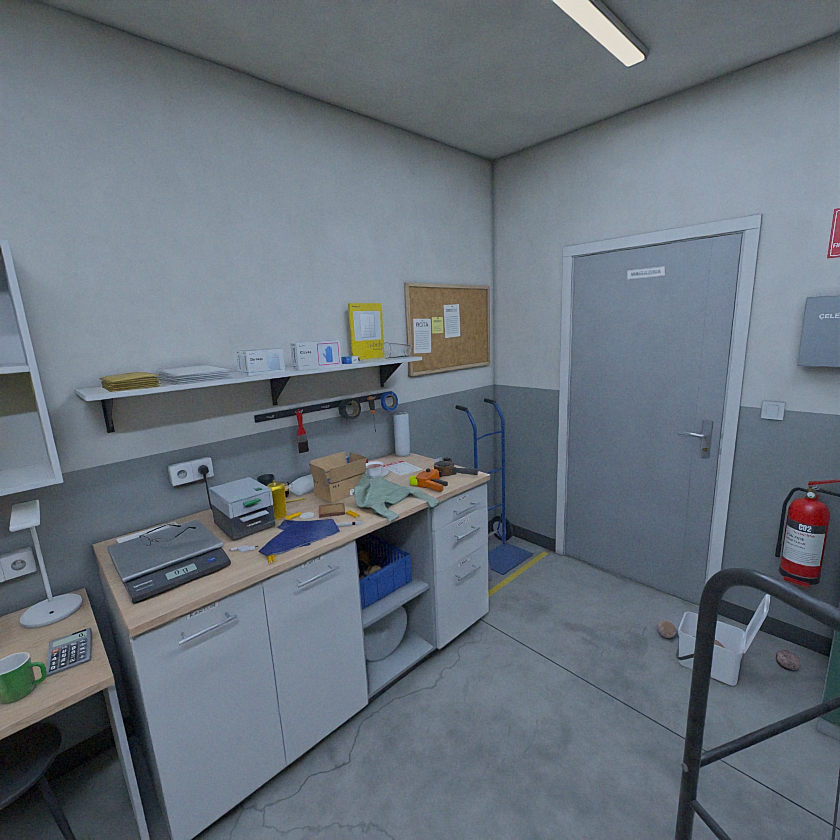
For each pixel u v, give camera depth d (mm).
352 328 2308
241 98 1848
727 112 2038
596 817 1487
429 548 2056
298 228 2093
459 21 1582
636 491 2665
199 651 1345
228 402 1969
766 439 2150
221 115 1804
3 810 1592
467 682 2065
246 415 2034
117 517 1729
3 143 1386
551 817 1493
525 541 3346
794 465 2089
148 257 1691
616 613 2496
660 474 2545
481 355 3145
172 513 1866
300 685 1621
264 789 1625
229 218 1875
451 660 2204
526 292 2973
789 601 647
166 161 1692
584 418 2828
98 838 1490
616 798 1543
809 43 1808
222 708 1421
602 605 2570
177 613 1267
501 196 2983
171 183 1713
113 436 1686
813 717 958
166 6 1447
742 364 2157
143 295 1695
